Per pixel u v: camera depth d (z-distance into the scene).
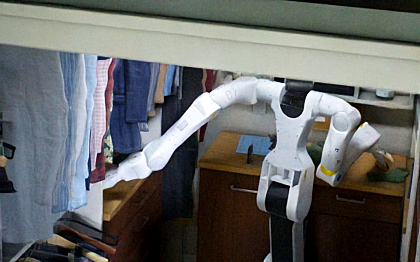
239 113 3.990
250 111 3.974
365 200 3.499
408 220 3.049
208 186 3.657
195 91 3.576
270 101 3.191
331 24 1.100
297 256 3.323
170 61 1.156
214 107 3.016
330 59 1.100
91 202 2.976
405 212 3.216
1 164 1.951
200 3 1.135
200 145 3.955
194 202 3.838
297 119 3.120
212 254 3.749
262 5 1.115
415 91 1.085
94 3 1.173
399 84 1.087
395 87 1.090
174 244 4.247
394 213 3.484
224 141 3.880
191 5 1.139
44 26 1.188
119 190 3.214
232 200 3.648
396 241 3.516
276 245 3.323
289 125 3.143
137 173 3.052
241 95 3.138
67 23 1.178
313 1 1.051
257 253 3.692
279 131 3.171
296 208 3.134
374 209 3.501
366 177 3.546
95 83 2.355
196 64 1.148
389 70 1.085
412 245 2.648
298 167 3.137
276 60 1.119
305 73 1.114
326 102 3.054
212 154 3.705
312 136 3.934
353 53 1.083
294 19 1.110
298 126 3.121
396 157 3.808
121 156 3.555
